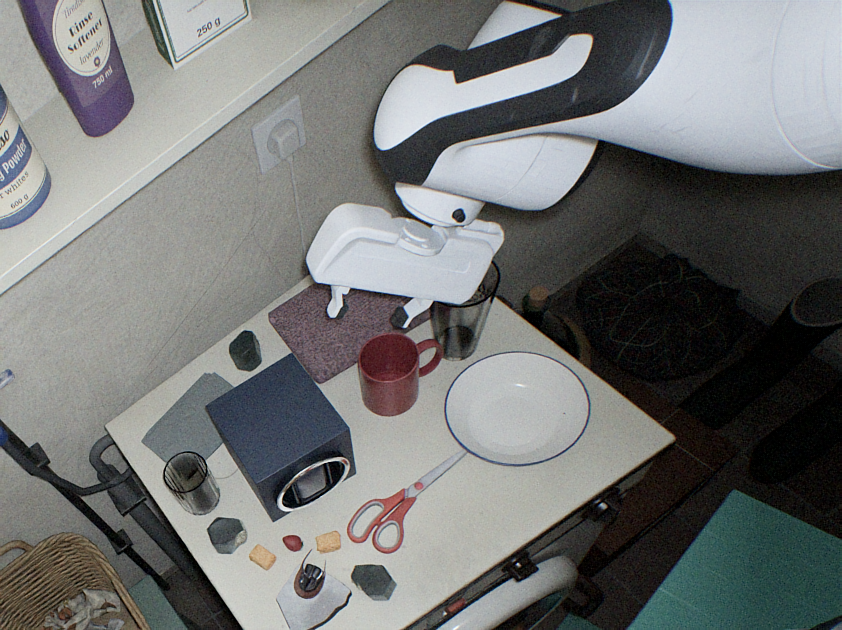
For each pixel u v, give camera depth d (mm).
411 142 554
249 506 1067
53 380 1205
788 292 1626
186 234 1113
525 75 454
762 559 797
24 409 1222
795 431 1546
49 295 1067
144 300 1173
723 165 404
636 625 813
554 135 551
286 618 971
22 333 1095
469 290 797
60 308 1096
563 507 916
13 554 1538
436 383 1042
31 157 743
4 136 701
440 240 756
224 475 1102
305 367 1113
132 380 1308
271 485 942
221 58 772
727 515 825
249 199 1125
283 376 969
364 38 1010
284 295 1195
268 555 1004
